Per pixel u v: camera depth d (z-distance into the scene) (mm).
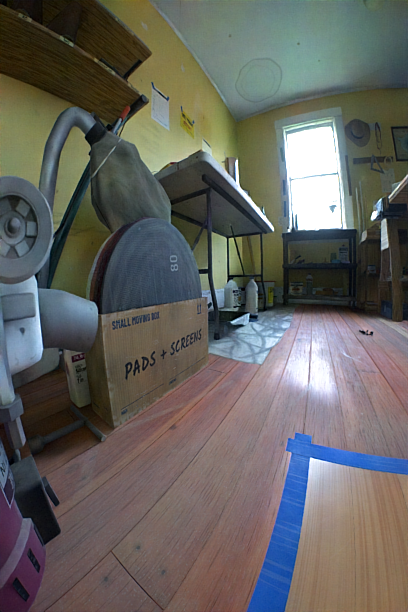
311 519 189
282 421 393
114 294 400
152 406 474
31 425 347
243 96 2229
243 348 881
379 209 1153
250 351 836
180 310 577
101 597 116
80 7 426
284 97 2147
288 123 2253
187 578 146
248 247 2855
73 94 689
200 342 679
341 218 2109
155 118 1269
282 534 181
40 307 146
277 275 2654
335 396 448
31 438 276
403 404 342
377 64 1229
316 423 367
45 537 127
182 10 1148
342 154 1934
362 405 387
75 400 447
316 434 337
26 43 370
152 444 349
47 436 304
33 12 310
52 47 436
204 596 129
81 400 446
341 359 665
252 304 1808
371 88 1532
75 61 533
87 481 252
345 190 1990
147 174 612
